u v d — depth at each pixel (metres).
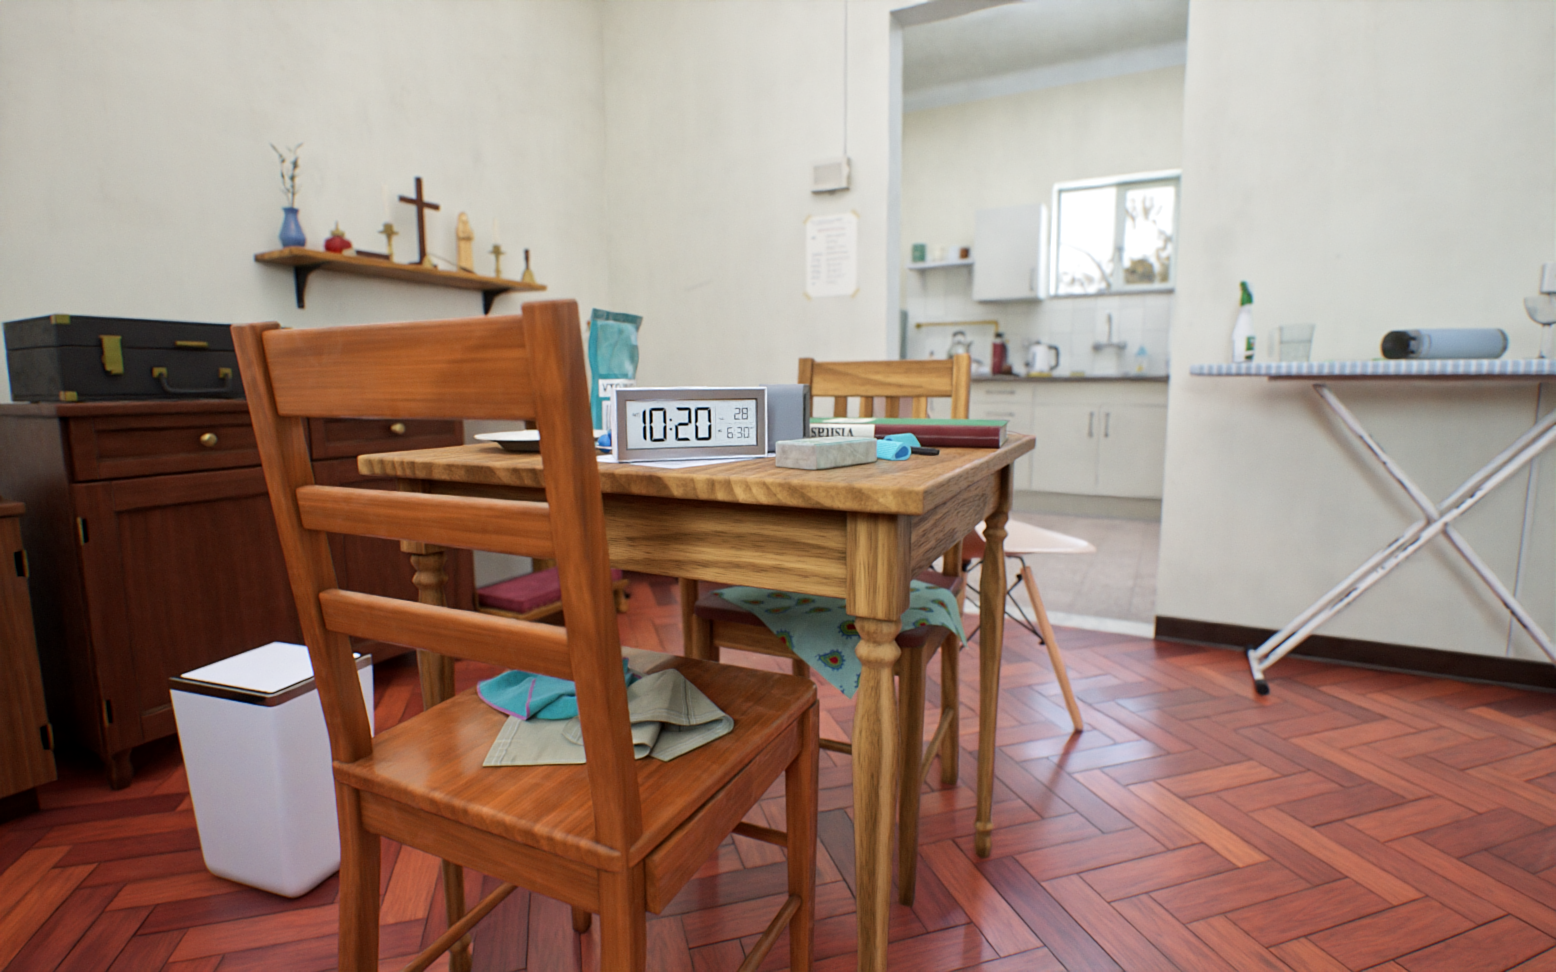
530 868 0.646
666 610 2.763
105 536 1.441
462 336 0.532
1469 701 1.904
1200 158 2.206
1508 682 1.992
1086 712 1.873
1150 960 1.055
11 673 1.348
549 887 0.640
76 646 1.471
